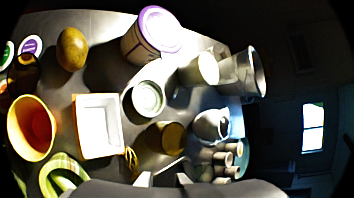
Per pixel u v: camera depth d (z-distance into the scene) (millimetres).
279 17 1118
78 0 852
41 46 164
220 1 1604
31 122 148
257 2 1251
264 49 1333
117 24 317
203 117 418
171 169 383
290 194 2236
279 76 1294
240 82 501
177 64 459
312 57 870
